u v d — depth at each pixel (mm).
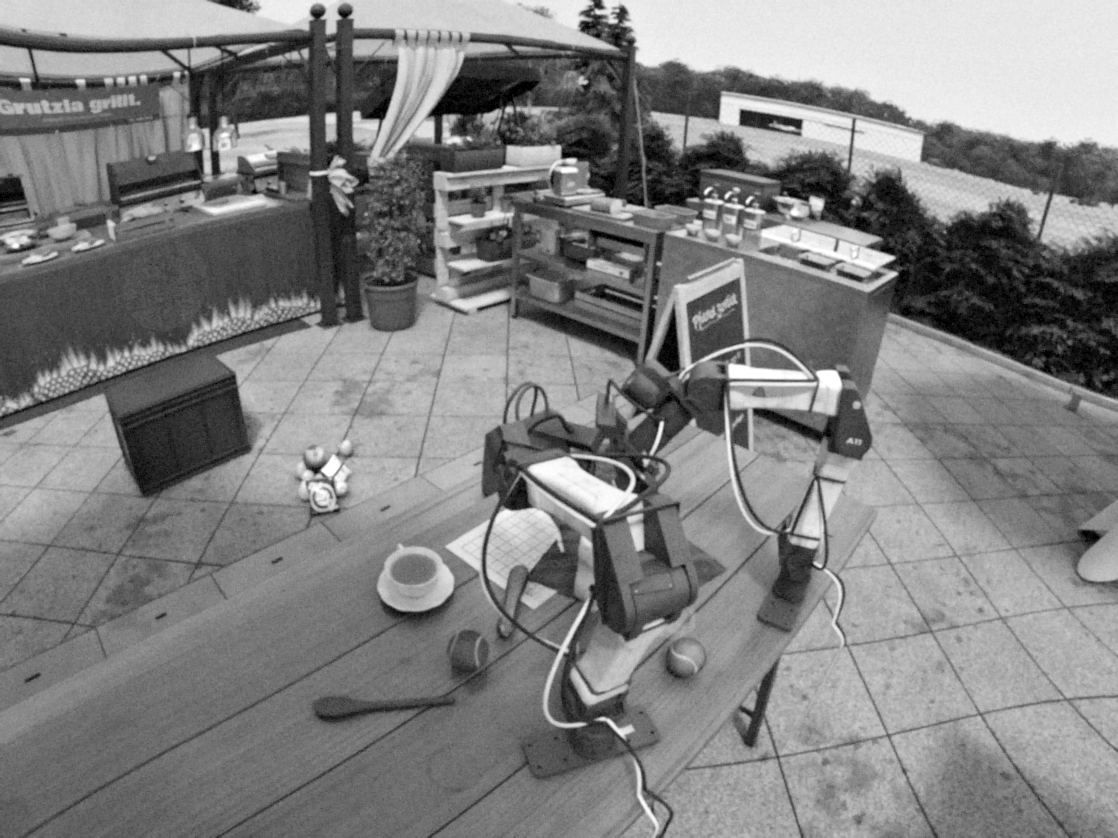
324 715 845
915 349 4532
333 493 2503
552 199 3965
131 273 3331
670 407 989
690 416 987
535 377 3692
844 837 1308
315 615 1039
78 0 2669
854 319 2767
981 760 1464
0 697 1490
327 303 4227
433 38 3900
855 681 1792
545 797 764
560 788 778
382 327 4228
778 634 1039
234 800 700
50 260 2933
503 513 1326
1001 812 1328
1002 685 1700
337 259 4462
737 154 6121
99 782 683
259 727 817
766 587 1148
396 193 3733
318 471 2652
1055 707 1606
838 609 1038
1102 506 2639
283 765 766
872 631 1985
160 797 681
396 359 3844
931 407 3611
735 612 1091
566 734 850
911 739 1561
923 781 1427
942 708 1648
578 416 3301
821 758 1543
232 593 2040
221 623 1342
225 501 2506
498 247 4519
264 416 3160
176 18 2955
